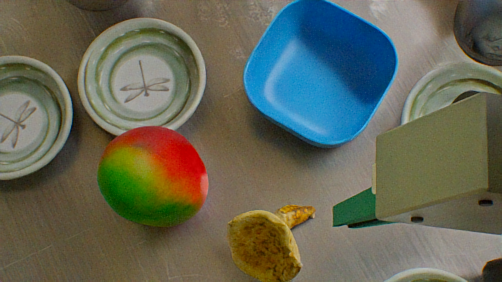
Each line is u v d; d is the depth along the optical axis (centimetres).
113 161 60.2
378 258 66.0
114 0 70.3
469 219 43.3
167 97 68.9
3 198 68.2
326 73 69.2
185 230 67.1
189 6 71.7
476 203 39.5
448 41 70.1
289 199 67.4
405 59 69.8
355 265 65.9
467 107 38.9
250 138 68.7
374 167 45.3
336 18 67.9
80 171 68.6
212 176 68.0
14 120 68.9
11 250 67.2
